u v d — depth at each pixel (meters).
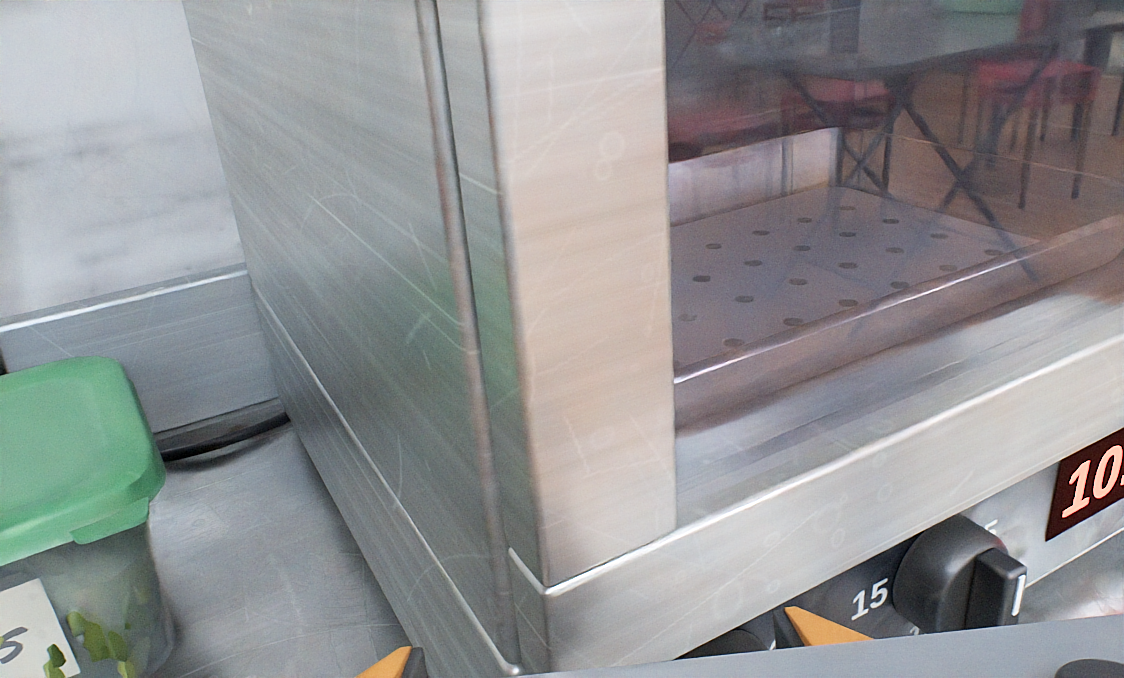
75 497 0.269
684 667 0.070
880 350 0.315
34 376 0.353
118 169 0.444
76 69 0.420
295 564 0.371
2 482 0.285
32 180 0.427
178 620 0.345
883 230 0.434
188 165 0.459
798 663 0.069
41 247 0.439
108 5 0.418
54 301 0.450
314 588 0.356
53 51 0.414
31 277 0.441
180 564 0.377
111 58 0.426
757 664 0.069
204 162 0.463
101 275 0.457
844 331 0.292
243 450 0.458
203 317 0.470
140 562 0.304
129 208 0.452
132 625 0.301
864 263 0.398
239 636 0.335
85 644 0.289
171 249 0.469
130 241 0.458
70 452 0.299
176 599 0.357
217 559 0.378
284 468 0.440
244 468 0.442
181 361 0.472
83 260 0.450
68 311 0.438
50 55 0.413
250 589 0.359
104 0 0.416
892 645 0.070
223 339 0.479
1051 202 0.404
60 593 0.284
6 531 0.258
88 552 0.301
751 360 0.273
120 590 0.297
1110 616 0.071
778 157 0.495
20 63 0.409
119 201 0.449
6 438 0.312
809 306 0.360
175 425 0.483
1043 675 0.063
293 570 0.368
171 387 0.475
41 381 0.352
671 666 0.071
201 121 0.455
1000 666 0.065
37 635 0.281
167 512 0.413
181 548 0.387
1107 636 0.068
